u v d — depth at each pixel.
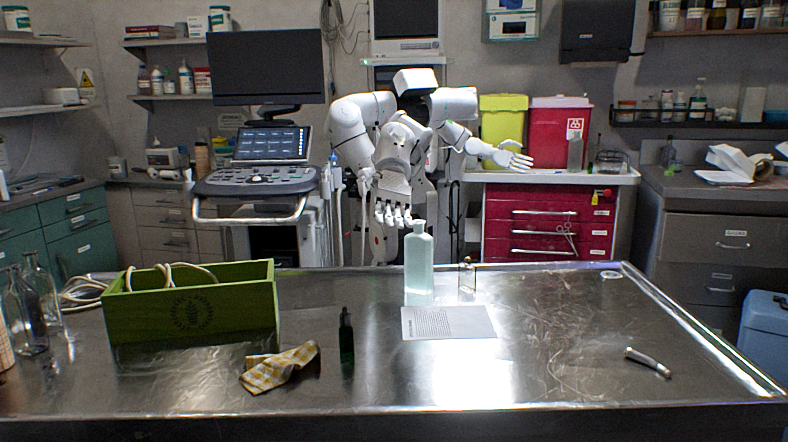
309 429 0.819
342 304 1.219
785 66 2.330
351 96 1.530
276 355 0.962
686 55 2.418
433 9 2.235
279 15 2.855
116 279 1.111
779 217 2.188
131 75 3.201
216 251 2.834
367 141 1.500
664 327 1.081
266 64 2.345
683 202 2.125
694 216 2.074
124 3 3.071
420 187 1.707
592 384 0.893
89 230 2.666
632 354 0.959
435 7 2.231
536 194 2.242
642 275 1.309
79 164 3.114
